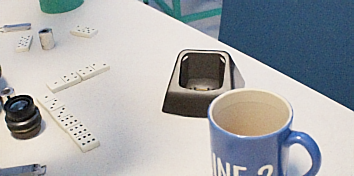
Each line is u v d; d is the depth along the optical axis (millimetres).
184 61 632
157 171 536
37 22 909
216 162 465
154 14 890
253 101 493
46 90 697
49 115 643
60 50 801
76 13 927
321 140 556
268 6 976
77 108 652
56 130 613
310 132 570
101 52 782
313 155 430
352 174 503
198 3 2763
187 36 805
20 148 587
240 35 1058
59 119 619
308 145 428
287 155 457
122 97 666
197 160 546
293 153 541
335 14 848
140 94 669
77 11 935
